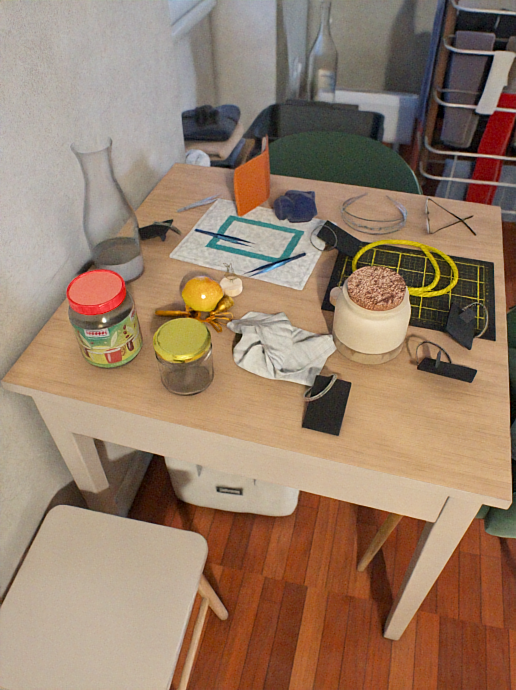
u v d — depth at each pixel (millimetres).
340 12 2974
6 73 767
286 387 844
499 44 2172
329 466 762
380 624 1289
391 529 1253
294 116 2365
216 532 1461
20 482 979
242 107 2634
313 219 1157
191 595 915
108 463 1354
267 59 2443
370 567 1388
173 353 771
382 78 3174
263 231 1128
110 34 1026
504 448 760
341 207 1196
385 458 753
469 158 2891
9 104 786
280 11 2364
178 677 1215
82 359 891
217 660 1240
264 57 2439
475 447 762
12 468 948
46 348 910
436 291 979
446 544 871
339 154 1444
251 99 2595
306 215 1128
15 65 783
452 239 1108
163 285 1019
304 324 941
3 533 948
